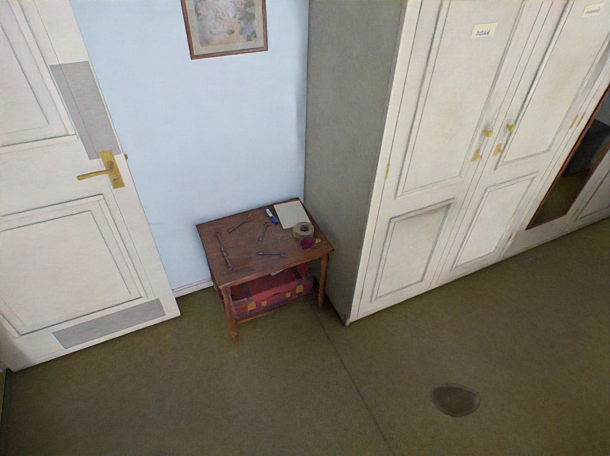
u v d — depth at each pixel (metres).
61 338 1.879
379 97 1.258
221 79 1.561
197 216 1.954
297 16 1.532
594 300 2.338
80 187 1.438
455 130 1.438
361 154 1.466
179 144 1.662
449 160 1.541
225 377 1.910
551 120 1.676
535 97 1.522
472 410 1.831
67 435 1.694
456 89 1.304
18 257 1.502
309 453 1.673
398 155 1.394
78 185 1.430
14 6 1.032
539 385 1.933
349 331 2.124
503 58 1.303
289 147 1.928
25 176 1.329
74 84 1.217
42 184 1.371
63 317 1.801
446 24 1.117
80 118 1.287
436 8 1.072
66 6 1.086
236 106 1.664
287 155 1.955
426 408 1.831
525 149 1.735
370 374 1.946
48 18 1.086
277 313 2.195
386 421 1.781
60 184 1.399
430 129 1.375
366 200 1.530
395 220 1.632
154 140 1.602
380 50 1.185
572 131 1.819
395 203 1.573
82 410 1.773
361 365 1.980
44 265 1.574
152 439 1.693
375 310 2.208
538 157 1.815
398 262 1.890
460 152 1.539
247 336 2.081
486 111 1.434
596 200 2.505
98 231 1.582
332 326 2.144
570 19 1.327
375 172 1.409
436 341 2.096
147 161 1.648
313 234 1.928
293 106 1.787
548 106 1.600
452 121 1.399
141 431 1.715
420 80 1.213
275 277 2.049
